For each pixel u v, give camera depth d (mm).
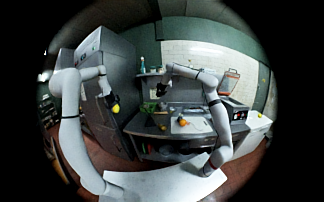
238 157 554
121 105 786
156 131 661
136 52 1009
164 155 890
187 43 806
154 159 881
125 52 748
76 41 580
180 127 666
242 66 630
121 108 786
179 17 626
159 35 816
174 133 604
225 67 771
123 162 975
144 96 1261
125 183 283
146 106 1105
